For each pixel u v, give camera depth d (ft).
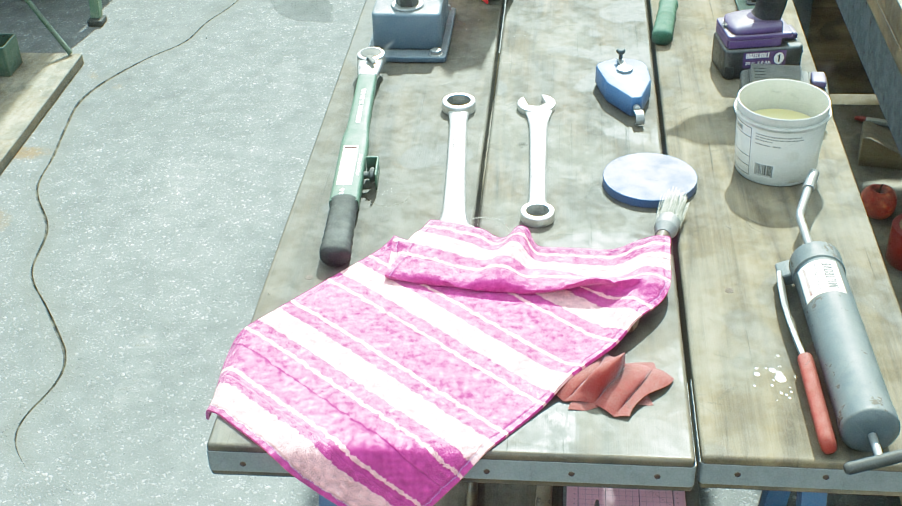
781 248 5.075
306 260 5.093
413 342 4.604
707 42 6.700
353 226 5.168
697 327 4.660
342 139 5.717
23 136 11.397
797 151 5.356
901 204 8.439
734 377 4.418
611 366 4.305
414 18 6.536
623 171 5.536
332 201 5.285
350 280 4.940
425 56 6.571
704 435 4.177
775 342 4.575
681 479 4.126
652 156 5.636
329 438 4.190
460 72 6.484
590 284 4.806
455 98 6.168
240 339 4.665
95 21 13.511
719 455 4.098
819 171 5.566
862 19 7.120
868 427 4.004
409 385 4.404
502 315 4.732
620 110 6.094
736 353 4.528
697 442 4.208
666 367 4.475
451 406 4.311
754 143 5.395
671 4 6.897
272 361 4.537
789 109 5.630
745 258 5.023
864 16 7.075
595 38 6.783
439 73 6.481
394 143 5.880
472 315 4.735
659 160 5.608
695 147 5.772
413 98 6.256
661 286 4.736
